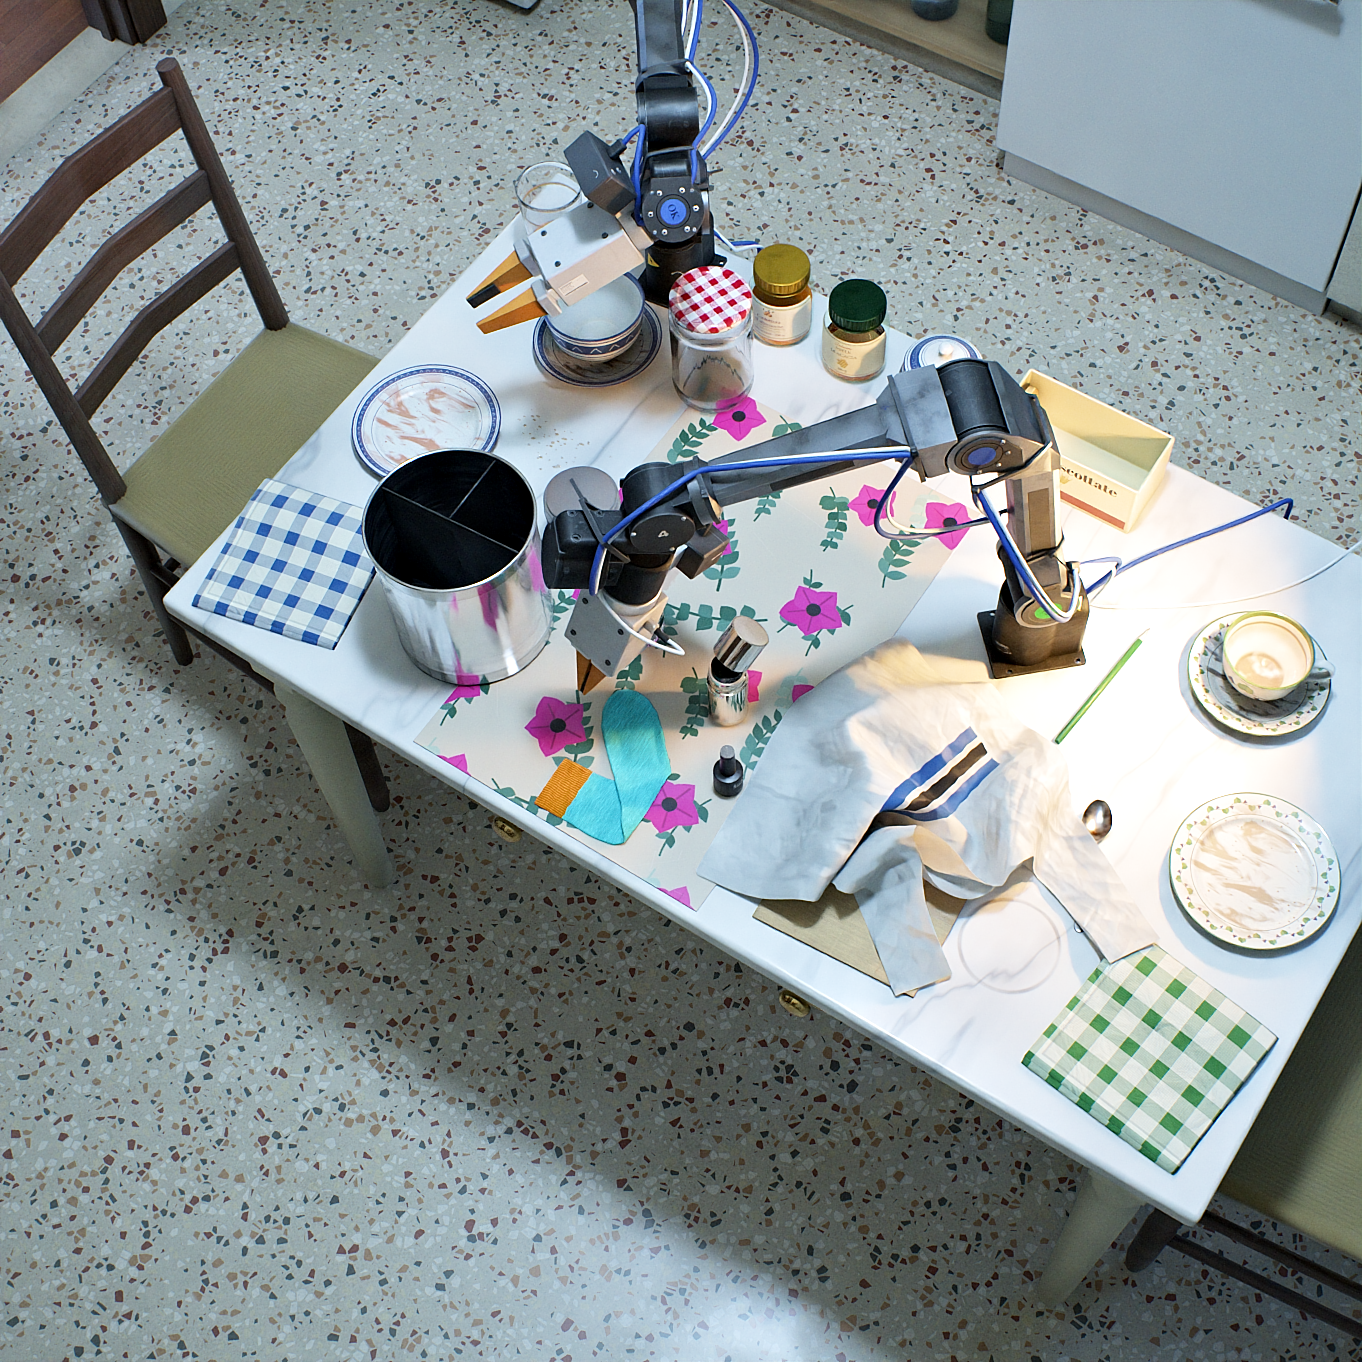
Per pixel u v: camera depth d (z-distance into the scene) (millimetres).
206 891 2714
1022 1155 2484
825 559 2029
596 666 1846
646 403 2142
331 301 3242
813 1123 2517
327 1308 2419
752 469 1633
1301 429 3037
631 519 1634
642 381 2158
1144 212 3134
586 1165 2501
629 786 1901
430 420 2136
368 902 2697
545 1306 2412
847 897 1838
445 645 1903
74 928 2692
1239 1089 1732
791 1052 2566
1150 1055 1748
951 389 1613
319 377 2576
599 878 2702
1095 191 3233
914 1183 2472
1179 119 2935
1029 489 1693
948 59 3407
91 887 2723
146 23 3560
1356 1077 2052
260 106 3485
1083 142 3091
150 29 3578
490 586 1831
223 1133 2538
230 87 3514
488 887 2701
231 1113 2551
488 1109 2543
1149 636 1971
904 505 2059
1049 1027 1766
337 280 3265
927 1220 2447
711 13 3557
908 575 2016
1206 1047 1741
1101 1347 2358
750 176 3346
